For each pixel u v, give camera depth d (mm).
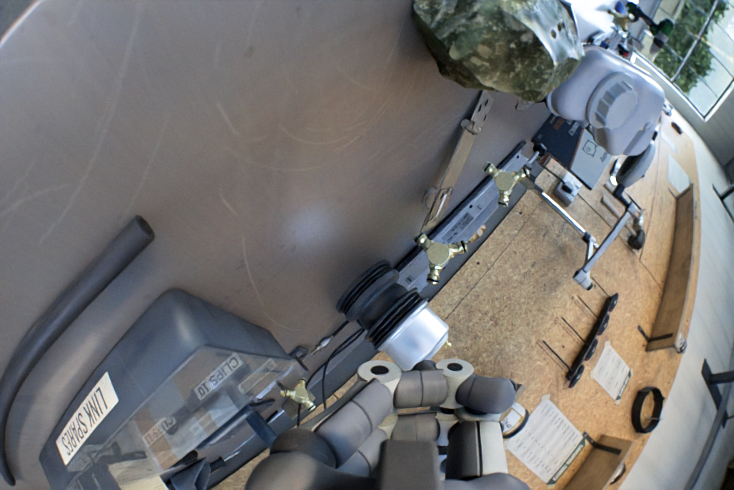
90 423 64
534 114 400
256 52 60
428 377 128
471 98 183
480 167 364
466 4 70
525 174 341
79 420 63
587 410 642
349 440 88
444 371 132
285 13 56
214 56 52
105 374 76
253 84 68
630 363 678
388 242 290
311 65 78
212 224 97
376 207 205
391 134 147
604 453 513
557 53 78
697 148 1239
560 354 729
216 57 53
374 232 239
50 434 53
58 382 57
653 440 547
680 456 452
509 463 611
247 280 143
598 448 555
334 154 125
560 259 852
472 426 117
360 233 218
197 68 51
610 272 820
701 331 682
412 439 127
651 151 427
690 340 682
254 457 660
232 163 85
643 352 684
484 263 860
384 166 168
